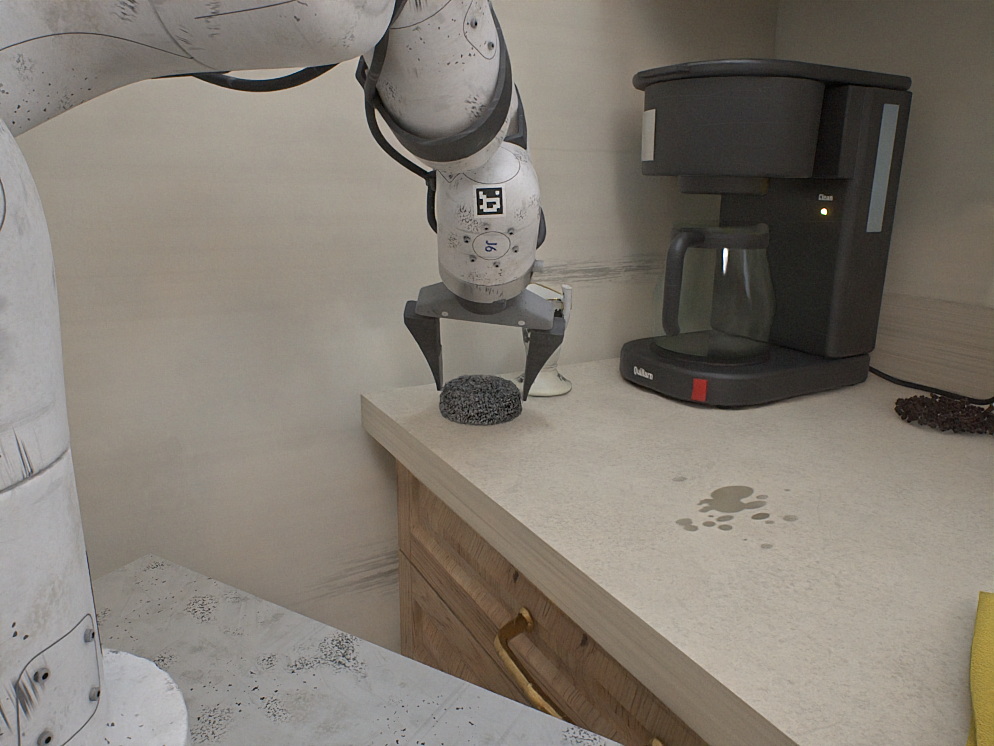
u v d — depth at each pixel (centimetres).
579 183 87.8
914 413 68.7
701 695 34.9
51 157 60.3
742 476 57.1
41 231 18.0
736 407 74.5
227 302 70.1
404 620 84.6
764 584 41.8
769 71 65.2
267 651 38.1
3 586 17.4
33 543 18.1
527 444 63.2
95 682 21.0
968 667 34.9
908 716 31.7
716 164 68.5
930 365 83.2
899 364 86.4
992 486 56.0
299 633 39.7
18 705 18.1
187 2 28.7
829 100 72.1
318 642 38.9
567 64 83.2
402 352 80.8
